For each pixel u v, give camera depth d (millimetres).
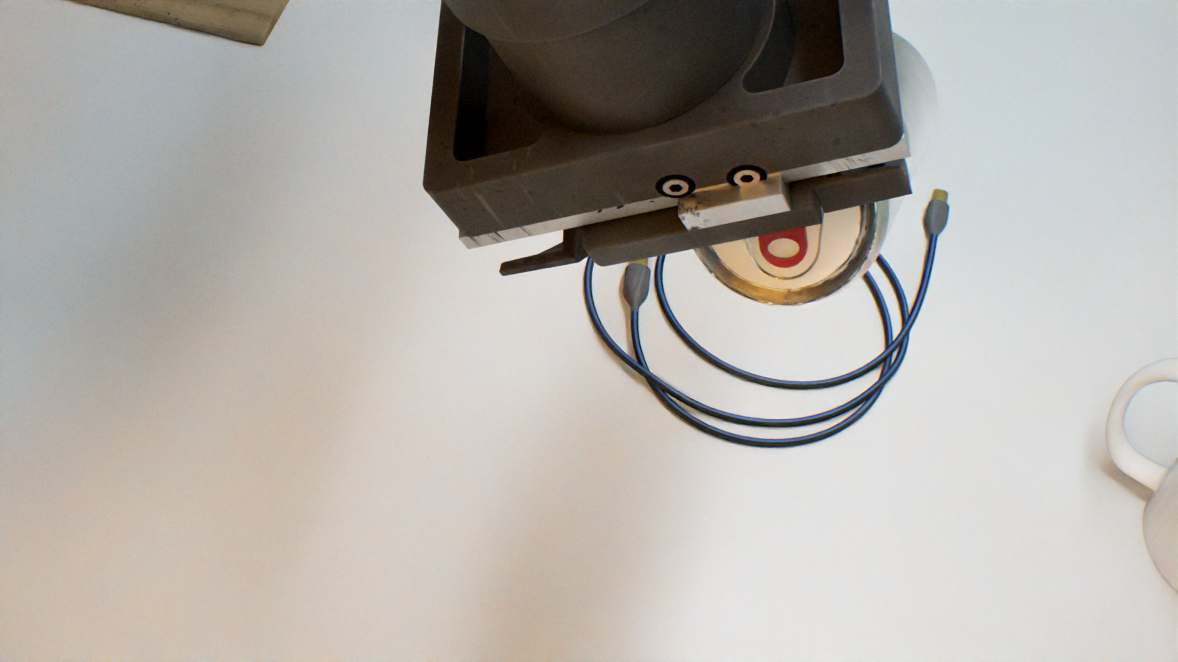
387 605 646
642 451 702
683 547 670
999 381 737
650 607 650
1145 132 857
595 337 744
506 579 656
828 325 755
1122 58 898
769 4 320
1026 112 863
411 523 672
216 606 642
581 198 332
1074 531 683
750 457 702
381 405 713
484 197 335
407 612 644
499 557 663
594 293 762
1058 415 725
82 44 864
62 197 788
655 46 299
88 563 652
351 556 660
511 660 632
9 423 696
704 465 699
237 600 644
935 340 752
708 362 737
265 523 669
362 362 728
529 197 333
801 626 647
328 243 775
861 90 297
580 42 296
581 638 640
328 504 677
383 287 759
